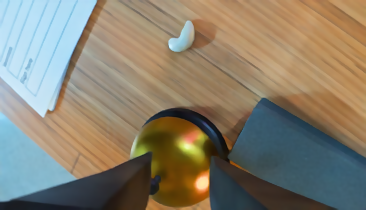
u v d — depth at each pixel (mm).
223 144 347
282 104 326
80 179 116
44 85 414
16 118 452
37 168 1836
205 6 329
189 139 329
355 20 286
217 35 332
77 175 437
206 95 351
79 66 395
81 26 376
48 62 403
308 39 304
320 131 317
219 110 350
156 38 354
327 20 295
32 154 1823
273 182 320
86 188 107
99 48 380
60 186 107
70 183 111
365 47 288
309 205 105
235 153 326
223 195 140
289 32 309
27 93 427
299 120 319
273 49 317
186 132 332
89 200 98
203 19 333
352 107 304
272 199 109
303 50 308
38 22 395
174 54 352
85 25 380
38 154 1806
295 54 311
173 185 327
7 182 1964
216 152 338
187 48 338
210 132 345
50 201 94
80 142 422
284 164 312
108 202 99
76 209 91
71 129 422
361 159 304
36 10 392
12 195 1978
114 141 403
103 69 385
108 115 397
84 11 370
